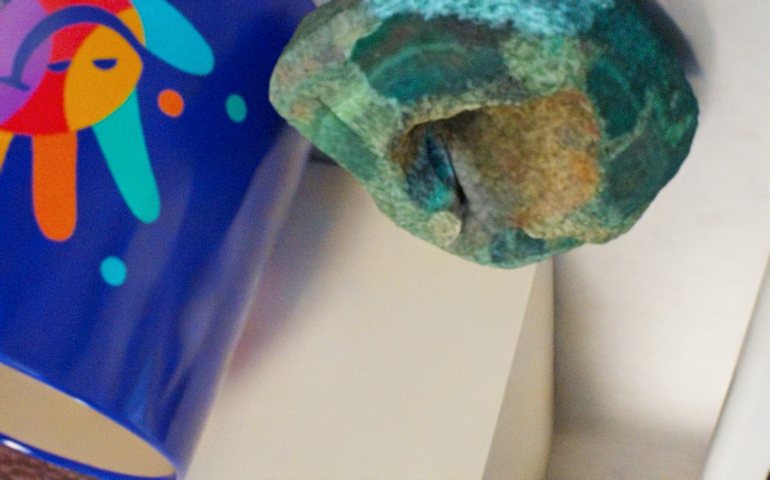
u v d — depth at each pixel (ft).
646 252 0.907
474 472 0.766
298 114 0.626
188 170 0.643
